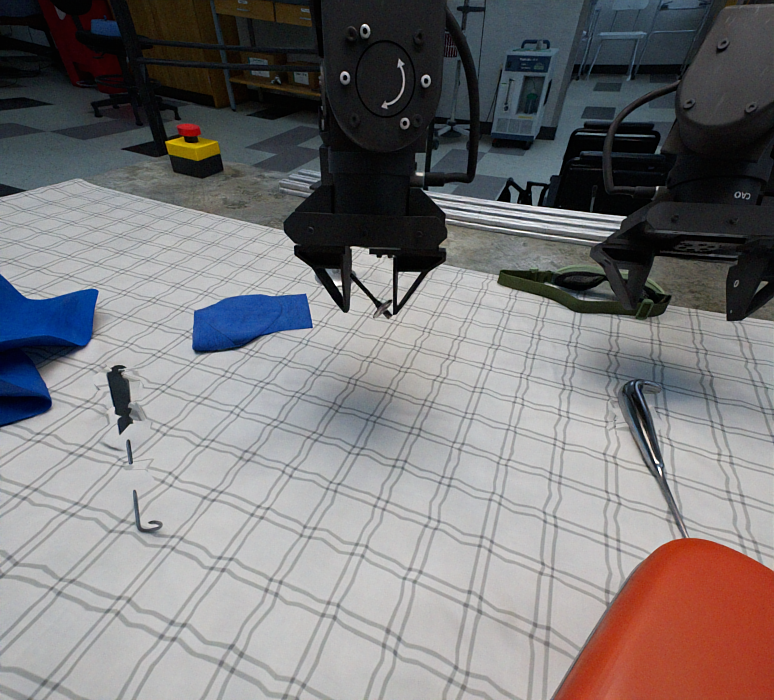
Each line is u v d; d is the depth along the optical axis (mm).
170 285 632
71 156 3441
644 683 217
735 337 576
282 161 3730
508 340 559
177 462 401
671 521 376
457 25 291
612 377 510
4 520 362
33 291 603
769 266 414
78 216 783
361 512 367
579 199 1771
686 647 229
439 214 343
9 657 297
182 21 4578
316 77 4598
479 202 873
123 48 3984
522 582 331
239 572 330
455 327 578
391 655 294
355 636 301
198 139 981
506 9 4092
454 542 351
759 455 434
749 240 390
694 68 355
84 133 3883
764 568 260
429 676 287
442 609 315
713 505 391
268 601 316
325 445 419
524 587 329
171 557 336
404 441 425
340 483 387
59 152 3483
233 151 3849
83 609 314
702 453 432
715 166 392
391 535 353
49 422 435
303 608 313
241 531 353
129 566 334
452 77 4468
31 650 299
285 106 5199
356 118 255
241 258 704
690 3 6603
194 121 4466
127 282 632
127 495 374
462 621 310
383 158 317
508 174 3661
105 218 785
